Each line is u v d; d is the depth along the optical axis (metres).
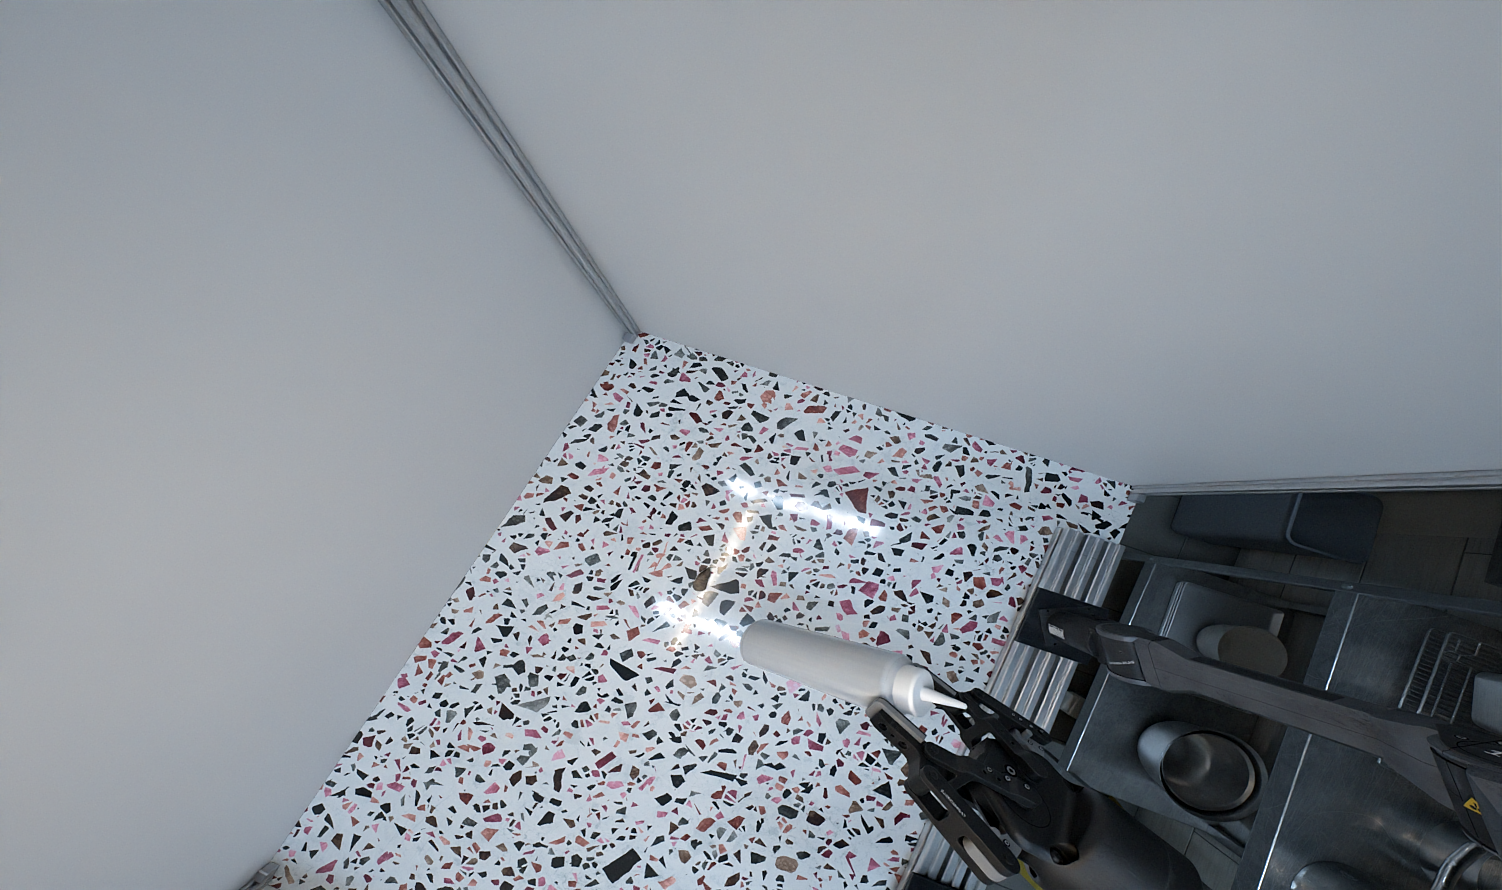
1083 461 0.715
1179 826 1.187
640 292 0.629
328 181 0.295
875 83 0.236
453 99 0.336
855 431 0.776
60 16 0.185
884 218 0.330
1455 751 0.288
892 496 0.754
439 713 0.691
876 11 0.203
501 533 0.744
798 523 0.745
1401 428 0.372
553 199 0.457
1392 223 0.220
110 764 0.367
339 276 0.331
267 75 0.246
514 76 0.313
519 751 0.680
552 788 0.670
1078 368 0.446
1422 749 0.319
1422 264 0.234
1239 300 0.297
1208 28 0.173
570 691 0.696
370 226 0.332
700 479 0.760
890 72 0.228
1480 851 0.662
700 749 0.680
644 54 0.263
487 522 0.707
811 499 0.753
